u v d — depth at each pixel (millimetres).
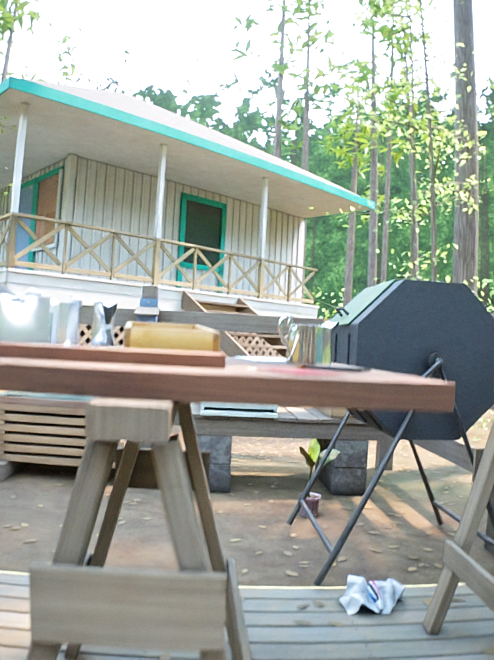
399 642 1467
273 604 1705
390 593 1677
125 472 1318
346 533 1829
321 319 3867
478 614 1625
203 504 1329
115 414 589
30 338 972
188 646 635
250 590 1807
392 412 1887
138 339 907
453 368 1898
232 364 937
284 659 1377
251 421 3068
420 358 1893
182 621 635
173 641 634
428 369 1894
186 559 649
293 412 3336
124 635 631
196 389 643
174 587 635
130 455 1319
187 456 1329
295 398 647
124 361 755
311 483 2498
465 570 1405
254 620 1592
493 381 1905
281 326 1006
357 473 3090
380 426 1977
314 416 3185
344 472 3087
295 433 3077
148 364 757
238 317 3842
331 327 1039
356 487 3089
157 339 912
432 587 1843
